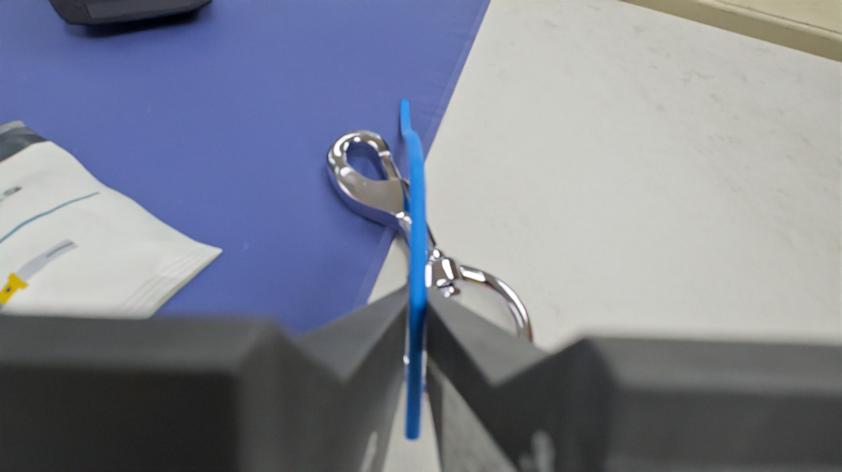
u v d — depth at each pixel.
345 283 0.147
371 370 0.060
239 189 0.167
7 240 0.132
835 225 0.188
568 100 0.225
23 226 0.135
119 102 0.190
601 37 0.266
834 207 0.195
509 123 0.210
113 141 0.176
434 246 0.147
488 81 0.228
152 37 0.220
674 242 0.175
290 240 0.155
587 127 0.213
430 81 0.219
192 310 0.137
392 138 0.191
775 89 0.248
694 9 0.320
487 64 0.238
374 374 0.063
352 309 0.142
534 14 0.275
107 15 0.207
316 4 0.253
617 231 0.175
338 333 0.064
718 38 0.278
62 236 0.134
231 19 0.236
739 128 0.224
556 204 0.181
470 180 0.185
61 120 0.180
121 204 0.150
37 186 0.147
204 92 0.198
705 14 0.320
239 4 0.246
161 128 0.182
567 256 0.166
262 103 0.198
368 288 0.147
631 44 0.264
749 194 0.195
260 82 0.206
